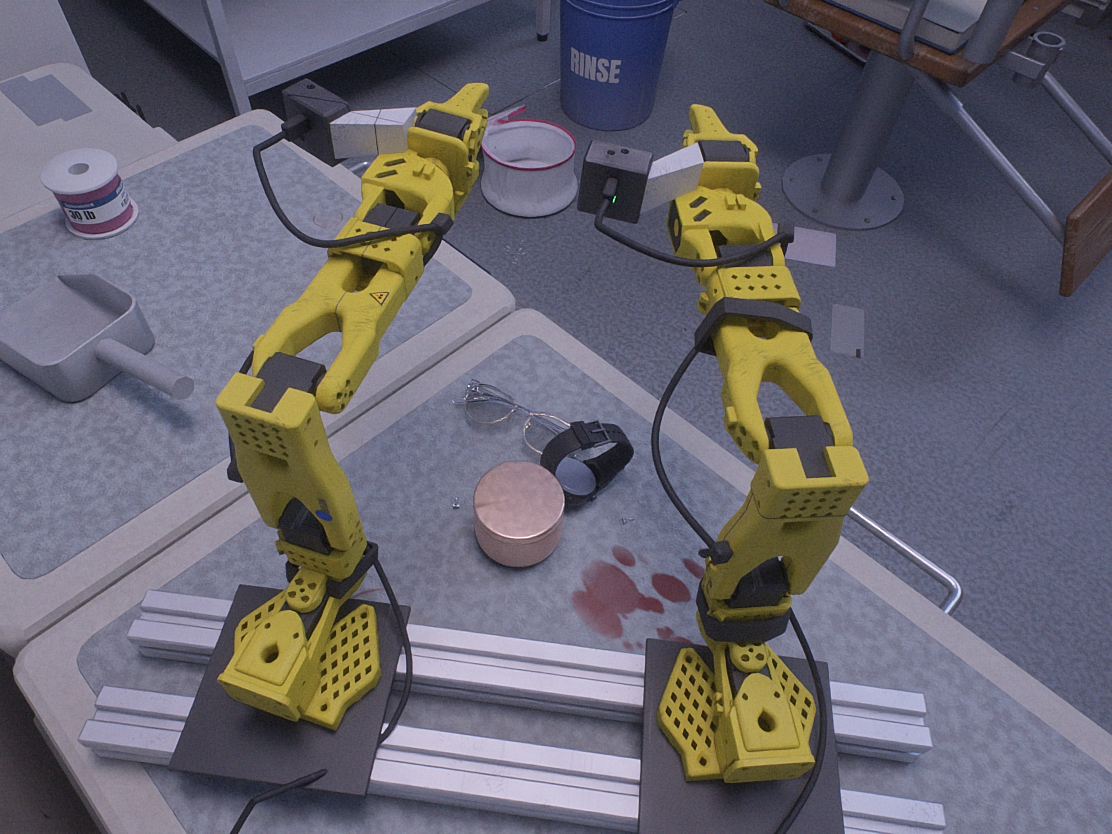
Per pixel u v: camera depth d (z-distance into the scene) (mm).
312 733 565
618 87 2060
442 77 2305
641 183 509
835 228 1950
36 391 798
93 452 757
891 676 650
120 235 941
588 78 2057
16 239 931
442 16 2129
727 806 545
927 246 1919
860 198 2000
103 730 568
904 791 598
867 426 1585
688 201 539
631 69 2024
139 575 684
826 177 1995
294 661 525
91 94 1390
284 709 523
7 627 655
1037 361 1704
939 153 2150
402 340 855
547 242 1888
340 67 2319
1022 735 625
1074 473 1532
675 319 1748
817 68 2394
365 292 489
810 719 564
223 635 606
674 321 1744
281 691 514
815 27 2489
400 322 870
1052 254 1914
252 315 870
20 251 919
